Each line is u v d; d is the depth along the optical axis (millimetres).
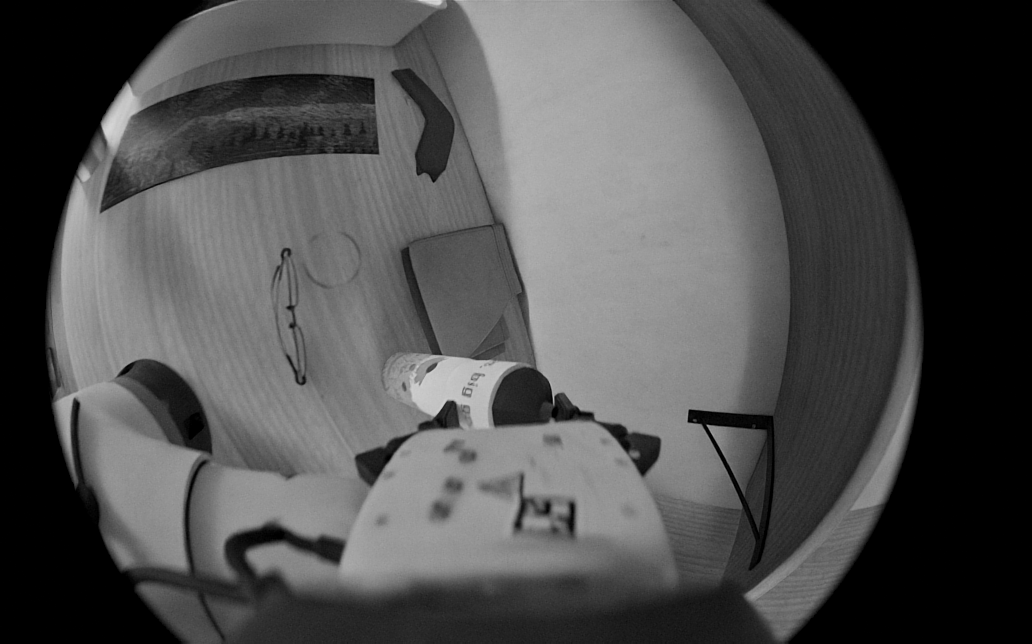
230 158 168
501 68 285
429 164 345
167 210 124
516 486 71
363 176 288
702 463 313
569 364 453
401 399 285
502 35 245
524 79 276
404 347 336
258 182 201
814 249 86
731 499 274
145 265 114
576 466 80
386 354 320
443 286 339
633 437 123
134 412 62
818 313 92
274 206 220
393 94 298
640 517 50
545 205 363
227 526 51
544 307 445
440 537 51
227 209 181
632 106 210
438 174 357
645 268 299
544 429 118
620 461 82
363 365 300
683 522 310
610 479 70
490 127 358
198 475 62
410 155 330
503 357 451
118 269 81
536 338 485
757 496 171
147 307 121
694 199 218
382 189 307
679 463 347
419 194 344
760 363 216
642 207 269
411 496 70
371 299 306
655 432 369
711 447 296
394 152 313
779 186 125
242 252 201
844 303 52
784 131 65
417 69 317
